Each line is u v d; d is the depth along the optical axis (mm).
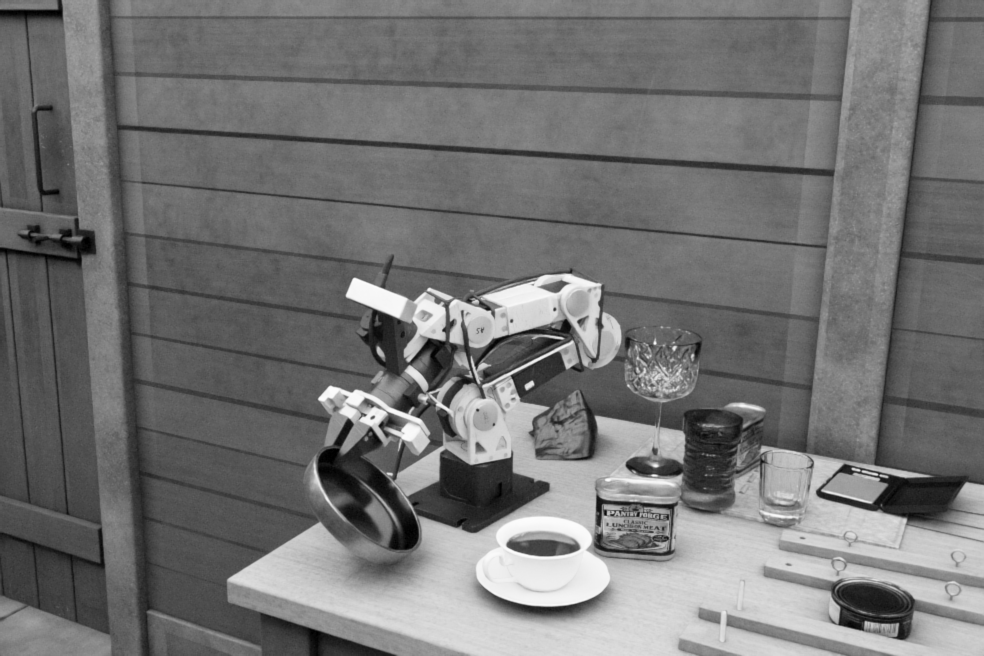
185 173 2101
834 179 1506
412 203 1872
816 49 1506
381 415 1248
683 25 1586
